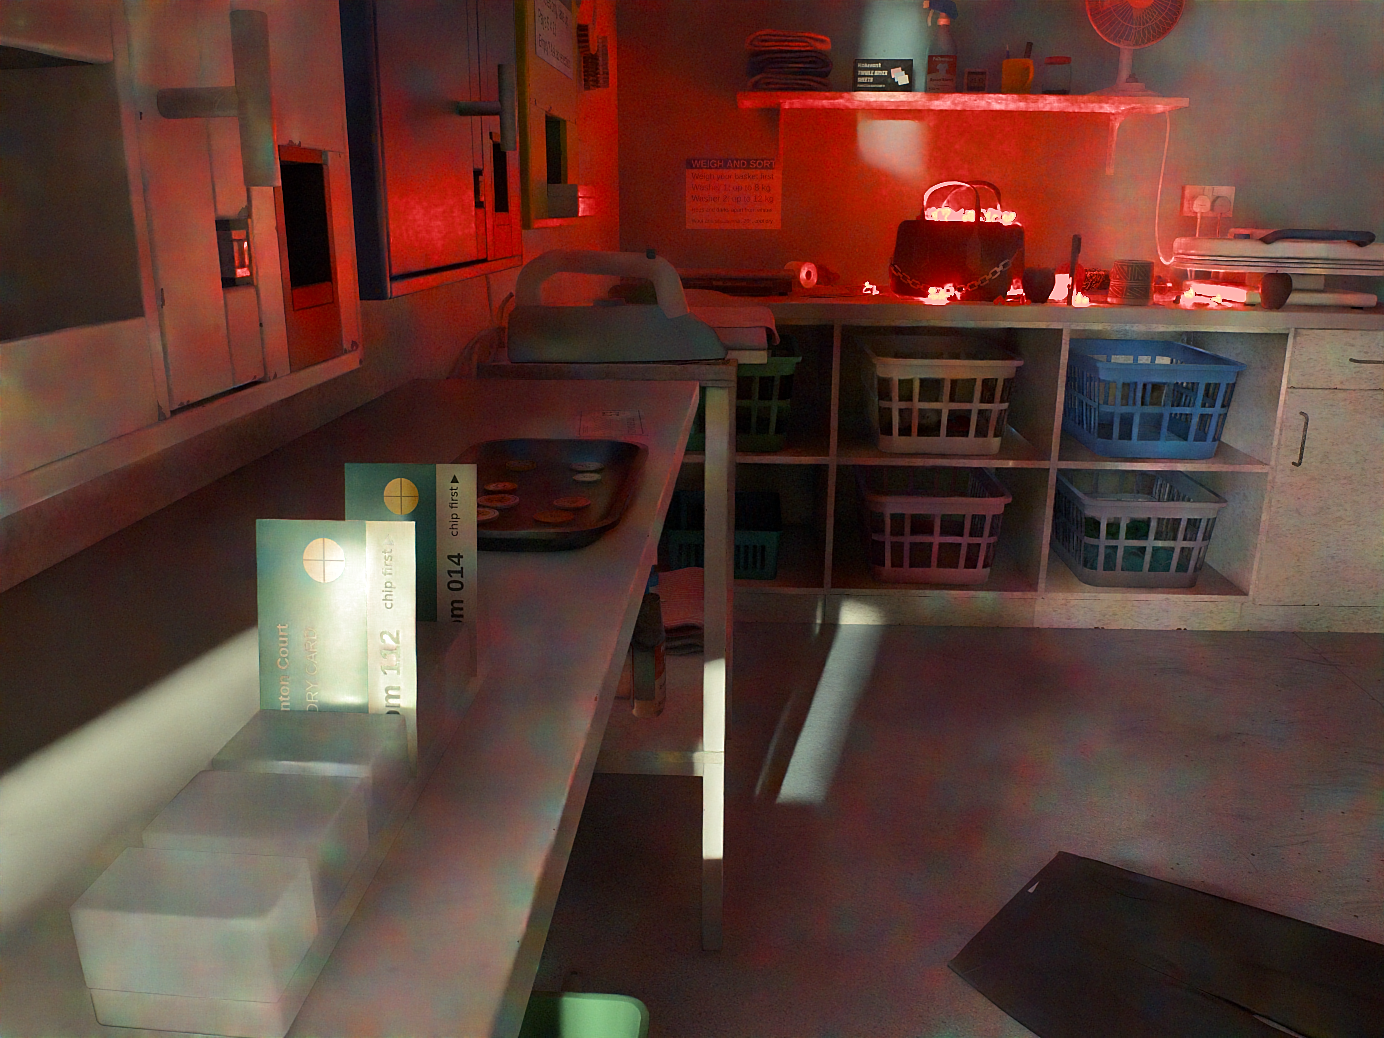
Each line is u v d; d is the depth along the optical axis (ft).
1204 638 9.013
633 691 5.155
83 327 1.016
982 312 8.240
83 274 1.111
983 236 8.391
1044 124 9.750
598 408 3.464
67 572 1.898
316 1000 0.867
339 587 1.130
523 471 2.599
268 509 2.305
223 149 1.276
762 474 10.817
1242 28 9.400
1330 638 8.993
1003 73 9.195
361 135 1.808
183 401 1.204
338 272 1.657
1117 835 6.154
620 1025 3.264
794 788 6.692
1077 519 10.133
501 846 1.089
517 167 2.901
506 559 1.982
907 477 10.744
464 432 3.095
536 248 6.350
